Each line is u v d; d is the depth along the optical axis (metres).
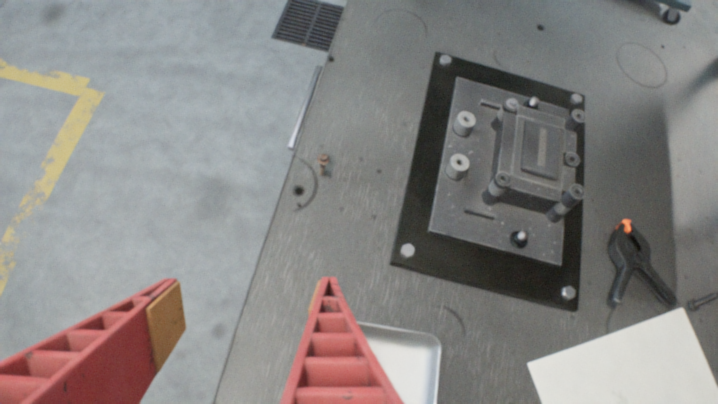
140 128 1.620
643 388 0.538
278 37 1.852
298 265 0.552
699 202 0.654
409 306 0.548
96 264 1.421
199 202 1.539
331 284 0.146
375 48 0.691
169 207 1.520
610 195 0.639
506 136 0.581
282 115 1.702
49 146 1.555
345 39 0.692
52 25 1.757
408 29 0.713
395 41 0.701
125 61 1.723
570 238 0.592
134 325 0.125
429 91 0.656
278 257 0.553
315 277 0.549
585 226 0.615
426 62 0.692
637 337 0.562
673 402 0.534
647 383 0.541
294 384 0.091
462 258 0.565
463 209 0.581
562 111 0.660
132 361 0.123
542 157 0.564
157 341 0.136
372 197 0.596
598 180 0.646
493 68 0.686
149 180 1.549
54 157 1.541
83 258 1.423
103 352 0.109
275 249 0.556
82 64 1.698
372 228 0.580
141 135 1.610
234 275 1.459
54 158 1.539
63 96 1.637
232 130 1.656
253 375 0.499
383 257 0.567
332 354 0.112
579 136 0.657
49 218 1.458
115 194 1.516
